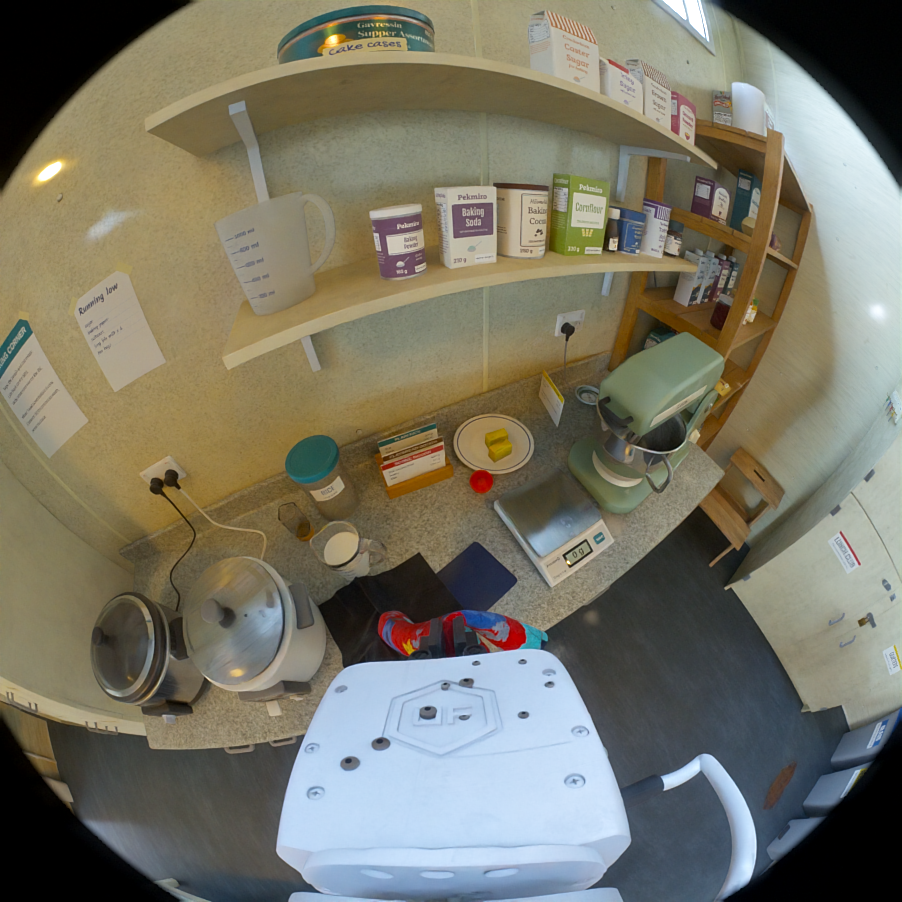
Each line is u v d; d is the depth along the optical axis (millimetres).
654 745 789
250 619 365
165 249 285
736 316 536
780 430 1020
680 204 648
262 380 550
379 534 681
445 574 610
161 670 302
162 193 216
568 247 439
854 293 363
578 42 138
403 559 639
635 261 468
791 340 805
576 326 846
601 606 1310
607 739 872
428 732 71
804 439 882
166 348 393
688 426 627
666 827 424
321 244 433
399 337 643
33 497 277
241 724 377
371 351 634
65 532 383
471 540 661
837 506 539
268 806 622
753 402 1144
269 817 574
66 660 201
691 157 326
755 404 1135
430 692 93
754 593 1006
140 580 566
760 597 967
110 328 293
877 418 412
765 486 1084
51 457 300
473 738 66
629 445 546
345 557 563
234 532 688
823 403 726
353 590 587
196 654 320
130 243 234
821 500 721
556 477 695
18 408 183
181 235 288
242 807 572
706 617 1152
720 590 1227
